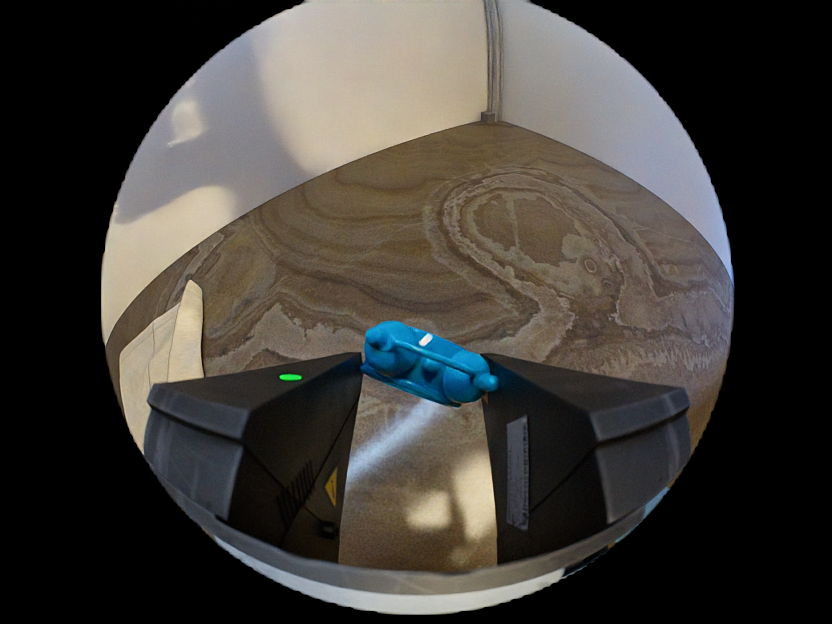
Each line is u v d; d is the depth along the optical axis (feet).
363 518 0.629
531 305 1.057
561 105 1.907
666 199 1.610
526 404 0.216
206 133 1.091
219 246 1.381
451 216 1.412
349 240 1.326
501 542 0.216
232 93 1.045
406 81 1.729
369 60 1.453
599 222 1.390
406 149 1.965
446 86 1.959
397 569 0.521
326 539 0.197
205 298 1.143
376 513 0.639
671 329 0.936
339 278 1.177
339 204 1.527
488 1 1.383
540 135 2.225
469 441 0.766
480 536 0.582
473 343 0.969
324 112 1.525
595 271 1.158
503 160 1.831
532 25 1.441
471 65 1.947
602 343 0.934
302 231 1.394
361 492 0.679
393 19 1.284
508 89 2.173
